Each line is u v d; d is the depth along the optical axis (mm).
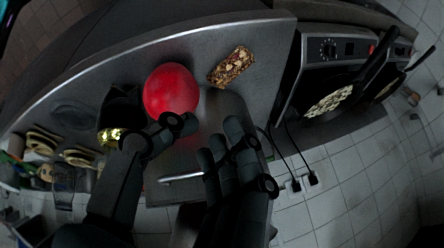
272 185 70
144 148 65
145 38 198
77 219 528
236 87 329
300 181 620
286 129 709
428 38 260
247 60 247
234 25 202
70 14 537
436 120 328
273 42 242
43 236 368
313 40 285
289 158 685
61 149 349
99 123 181
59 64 272
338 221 507
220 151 102
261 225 50
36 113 190
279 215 564
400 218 403
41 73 289
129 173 53
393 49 323
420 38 319
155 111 187
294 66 346
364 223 467
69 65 249
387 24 306
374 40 297
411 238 285
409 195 451
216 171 108
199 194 195
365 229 449
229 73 263
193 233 205
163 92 178
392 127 695
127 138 62
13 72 459
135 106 216
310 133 722
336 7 272
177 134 89
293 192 599
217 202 90
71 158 351
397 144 634
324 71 342
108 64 194
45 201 540
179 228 226
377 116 732
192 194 195
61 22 536
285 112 498
